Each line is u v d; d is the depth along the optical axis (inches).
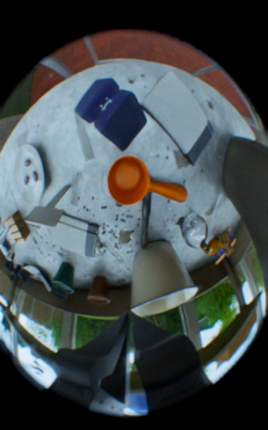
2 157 2.83
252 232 3.18
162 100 3.44
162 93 3.18
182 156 5.70
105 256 10.65
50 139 4.35
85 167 5.87
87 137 4.88
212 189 7.01
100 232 8.82
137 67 2.38
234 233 11.31
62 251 10.06
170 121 4.14
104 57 10.26
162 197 7.39
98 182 6.51
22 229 7.09
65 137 4.58
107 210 7.71
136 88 3.38
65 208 7.29
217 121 3.63
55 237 8.15
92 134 4.82
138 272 8.43
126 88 3.37
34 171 4.87
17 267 12.33
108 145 5.31
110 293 14.90
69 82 2.38
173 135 4.65
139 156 5.79
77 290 15.34
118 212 7.87
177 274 6.62
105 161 5.82
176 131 4.44
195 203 7.78
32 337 5.40
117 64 2.19
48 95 2.37
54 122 3.80
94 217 7.96
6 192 5.03
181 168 6.19
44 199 6.60
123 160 5.65
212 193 7.23
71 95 3.07
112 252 10.34
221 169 5.88
